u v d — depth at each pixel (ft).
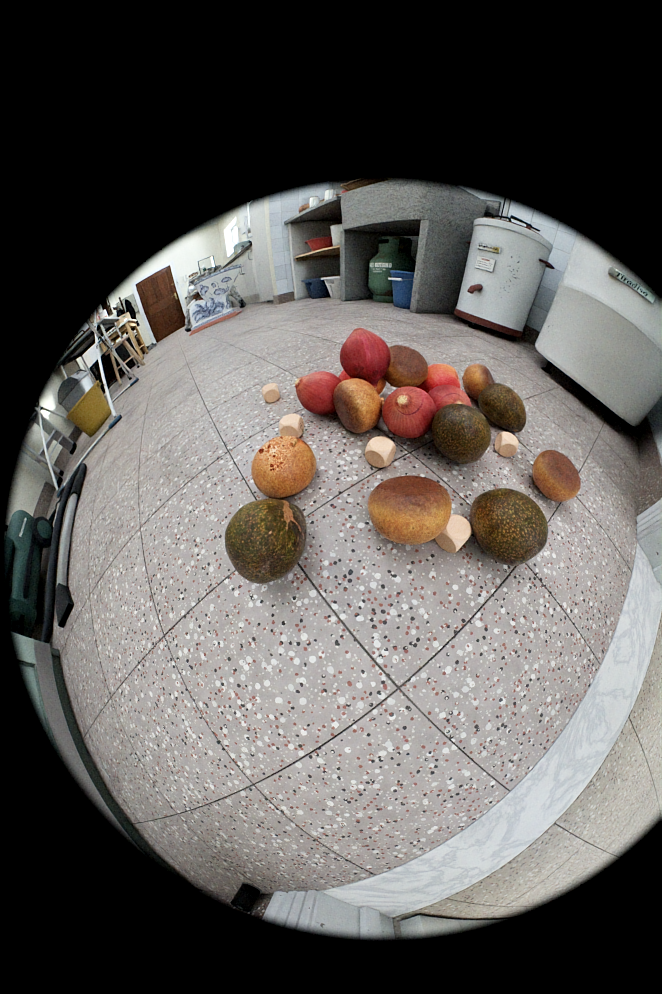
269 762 0.502
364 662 0.654
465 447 0.758
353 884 0.260
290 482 0.746
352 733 0.570
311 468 0.789
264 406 1.086
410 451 0.966
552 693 0.619
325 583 0.734
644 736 0.457
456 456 0.819
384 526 0.643
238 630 0.657
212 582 0.707
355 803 0.468
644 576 0.825
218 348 1.779
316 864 0.311
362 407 0.796
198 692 0.559
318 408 0.930
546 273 1.011
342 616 0.700
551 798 0.430
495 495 0.644
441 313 2.480
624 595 0.774
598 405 1.715
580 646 0.683
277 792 0.457
